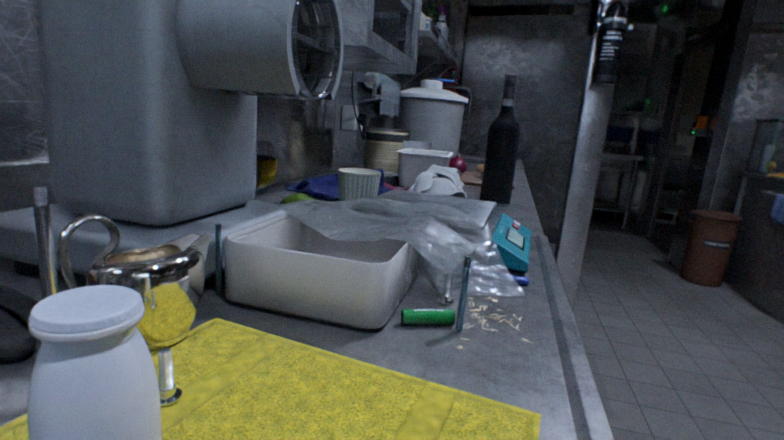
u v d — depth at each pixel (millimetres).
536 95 3767
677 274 3741
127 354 162
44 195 239
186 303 321
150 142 403
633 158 5292
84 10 390
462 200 745
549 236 3916
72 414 150
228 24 383
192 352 324
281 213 561
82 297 166
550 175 3828
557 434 274
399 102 1990
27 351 300
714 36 3775
